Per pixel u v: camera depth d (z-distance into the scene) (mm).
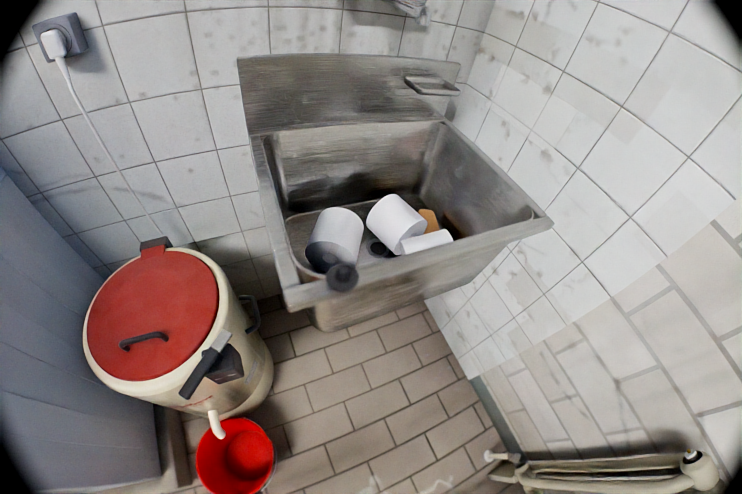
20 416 260
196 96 473
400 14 505
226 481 663
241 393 673
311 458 823
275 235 394
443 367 1101
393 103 666
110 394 526
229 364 445
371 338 1136
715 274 305
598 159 459
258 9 401
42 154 377
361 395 986
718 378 304
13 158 342
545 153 566
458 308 1043
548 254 627
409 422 948
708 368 321
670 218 361
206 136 548
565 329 617
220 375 445
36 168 386
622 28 333
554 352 660
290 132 588
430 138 767
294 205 752
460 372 1097
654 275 404
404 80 615
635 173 401
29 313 347
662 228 377
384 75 594
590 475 574
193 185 625
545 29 462
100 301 446
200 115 507
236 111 538
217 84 475
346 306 484
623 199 433
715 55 228
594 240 509
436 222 797
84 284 545
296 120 598
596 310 531
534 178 613
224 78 473
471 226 732
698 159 298
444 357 1130
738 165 247
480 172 660
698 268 330
